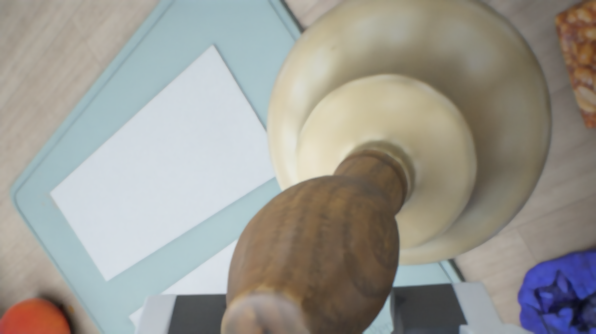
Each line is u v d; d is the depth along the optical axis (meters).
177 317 0.132
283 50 0.387
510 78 0.228
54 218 0.581
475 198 0.224
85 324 0.630
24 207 0.599
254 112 0.415
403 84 0.196
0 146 0.586
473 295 0.132
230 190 0.453
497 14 0.232
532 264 0.361
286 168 0.256
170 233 0.504
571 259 0.324
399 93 0.196
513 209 0.246
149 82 0.455
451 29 0.226
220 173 0.452
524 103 0.231
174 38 0.427
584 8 0.285
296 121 0.240
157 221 0.507
